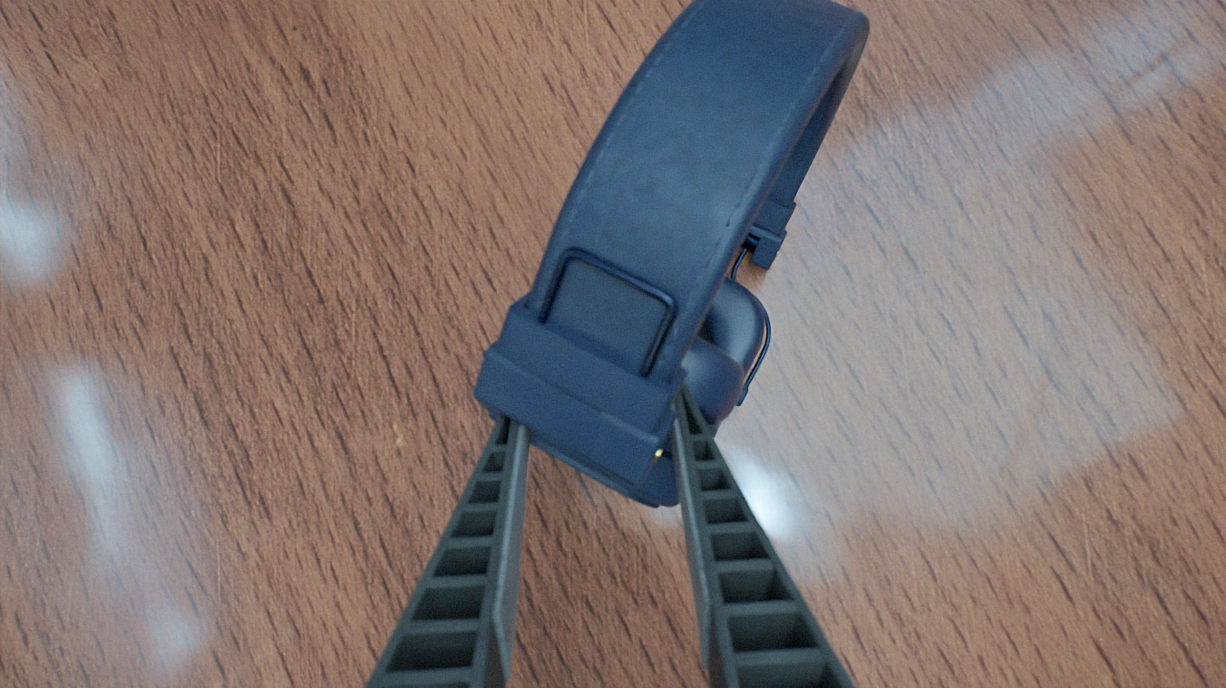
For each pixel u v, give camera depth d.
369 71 0.378
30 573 0.363
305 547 0.351
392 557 0.347
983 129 0.344
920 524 0.325
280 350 0.364
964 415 0.329
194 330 0.370
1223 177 0.330
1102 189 0.335
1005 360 0.330
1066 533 0.319
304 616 0.347
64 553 0.363
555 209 0.359
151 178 0.383
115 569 0.359
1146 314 0.327
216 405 0.364
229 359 0.366
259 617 0.349
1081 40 0.344
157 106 0.387
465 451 0.349
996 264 0.336
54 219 0.385
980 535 0.322
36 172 0.390
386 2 0.382
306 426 0.358
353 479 0.353
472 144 0.368
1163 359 0.324
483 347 0.354
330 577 0.348
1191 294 0.326
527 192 0.362
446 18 0.377
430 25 0.378
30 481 0.369
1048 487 0.322
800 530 0.330
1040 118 0.342
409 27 0.379
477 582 0.142
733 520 0.164
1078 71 0.342
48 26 0.400
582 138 0.362
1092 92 0.341
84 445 0.369
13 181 0.390
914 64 0.350
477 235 0.362
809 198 0.348
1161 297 0.327
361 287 0.364
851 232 0.344
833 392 0.336
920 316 0.336
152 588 0.356
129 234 0.380
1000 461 0.325
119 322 0.375
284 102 0.380
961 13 0.351
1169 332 0.325
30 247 0.385
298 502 0.354
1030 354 0.329
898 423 0.331
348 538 0.350
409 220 0.366
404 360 0.358
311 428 0.358
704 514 0.155
